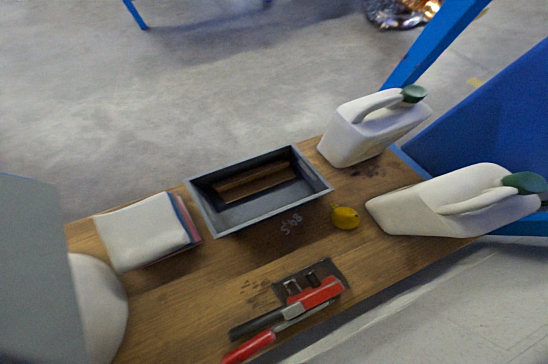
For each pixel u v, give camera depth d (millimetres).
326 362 377
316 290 409
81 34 1263
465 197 327
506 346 271
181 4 1423
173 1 1443
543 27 1266
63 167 829
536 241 472
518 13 1342
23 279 241
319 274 466
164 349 411
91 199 765
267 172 535
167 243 425
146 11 1383
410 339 348
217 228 430
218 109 969
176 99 1001
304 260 485
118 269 409
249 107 974
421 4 1063
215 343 415
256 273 473
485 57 1135
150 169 822
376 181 579
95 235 515
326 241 505
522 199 324
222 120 938
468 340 302
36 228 289
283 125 922
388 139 456
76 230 521
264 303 446
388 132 397
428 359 299
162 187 786
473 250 552
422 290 472
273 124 925
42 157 852
